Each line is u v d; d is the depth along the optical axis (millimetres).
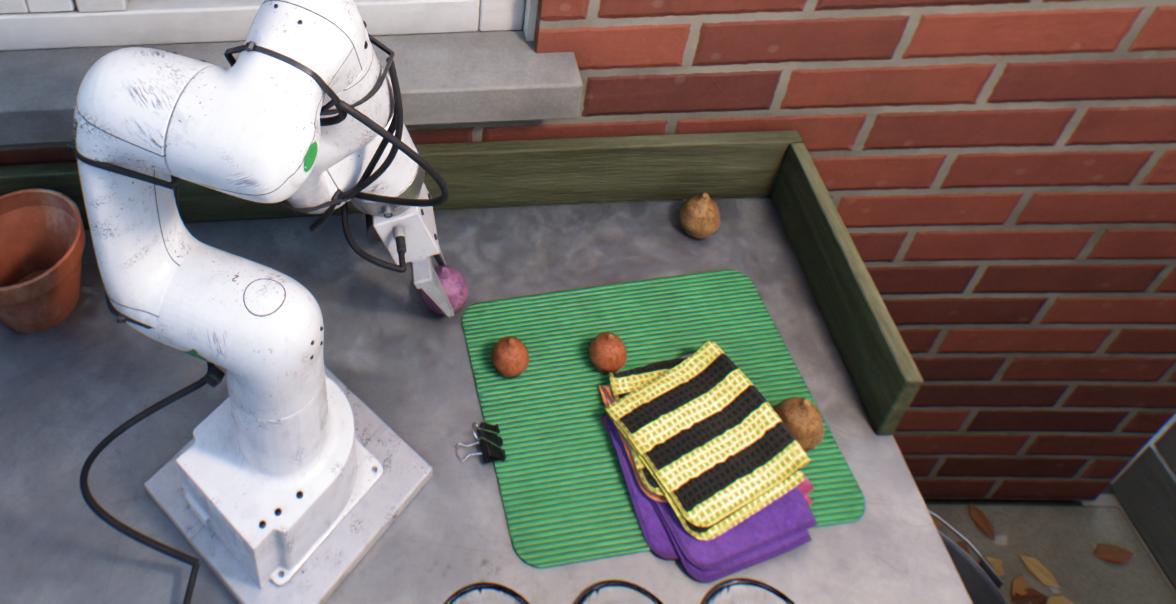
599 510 956
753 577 921
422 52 1095
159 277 794
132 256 775
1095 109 1198
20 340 1089
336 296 1124
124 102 674
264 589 895
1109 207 1318
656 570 923
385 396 1037
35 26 1081
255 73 668
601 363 1038
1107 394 1615
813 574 925
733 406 989
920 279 1407
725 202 1223
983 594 1519
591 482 974
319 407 856
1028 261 1388
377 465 965
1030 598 1724
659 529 937
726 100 1159
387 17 1101
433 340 1084
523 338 1083
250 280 791
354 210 1204
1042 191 1293
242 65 677
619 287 1130
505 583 913
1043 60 1143
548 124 1170
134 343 1084
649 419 982
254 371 778
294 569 901
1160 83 1175
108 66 692
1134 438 1704
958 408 1635
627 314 1105
